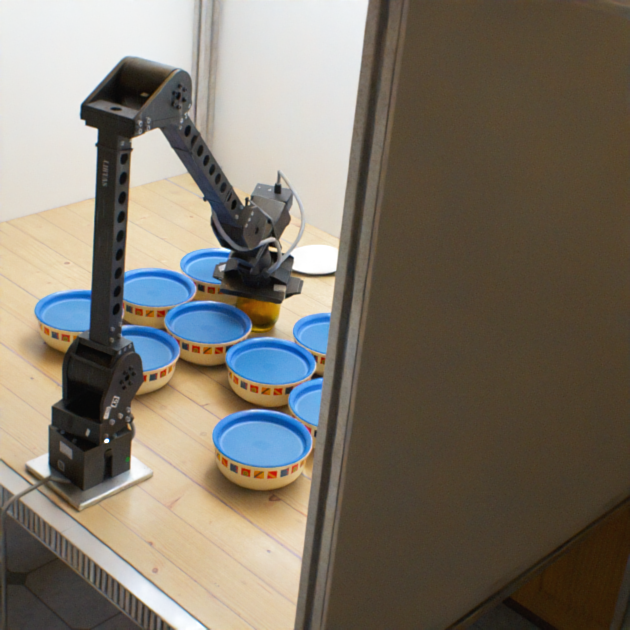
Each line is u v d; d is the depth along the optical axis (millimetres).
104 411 1676
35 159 2468
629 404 1743
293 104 2542
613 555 2410
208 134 2737
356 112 1104
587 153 1358
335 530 1293
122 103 1614
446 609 1567
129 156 1586
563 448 1636
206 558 1631
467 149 1181
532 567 1777
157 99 1561
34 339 2082
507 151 1235
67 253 2377
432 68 1088
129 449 1750
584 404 1629
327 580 1327
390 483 1332
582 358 1566
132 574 1594
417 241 1181
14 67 2348
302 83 2506
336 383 1234
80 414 1696
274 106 2583
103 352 1692
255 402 1943
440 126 1133
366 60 1078
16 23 2314
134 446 1837
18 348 2052
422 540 1442
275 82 2561
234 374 1932
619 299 1576
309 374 1947
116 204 1592
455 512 1477
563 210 1371
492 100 1179
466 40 1109
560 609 2547
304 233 2566
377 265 1148
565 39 1230
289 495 1768
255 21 2552
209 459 1826
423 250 1196
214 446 1753
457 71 1118
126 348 1690
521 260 1347
